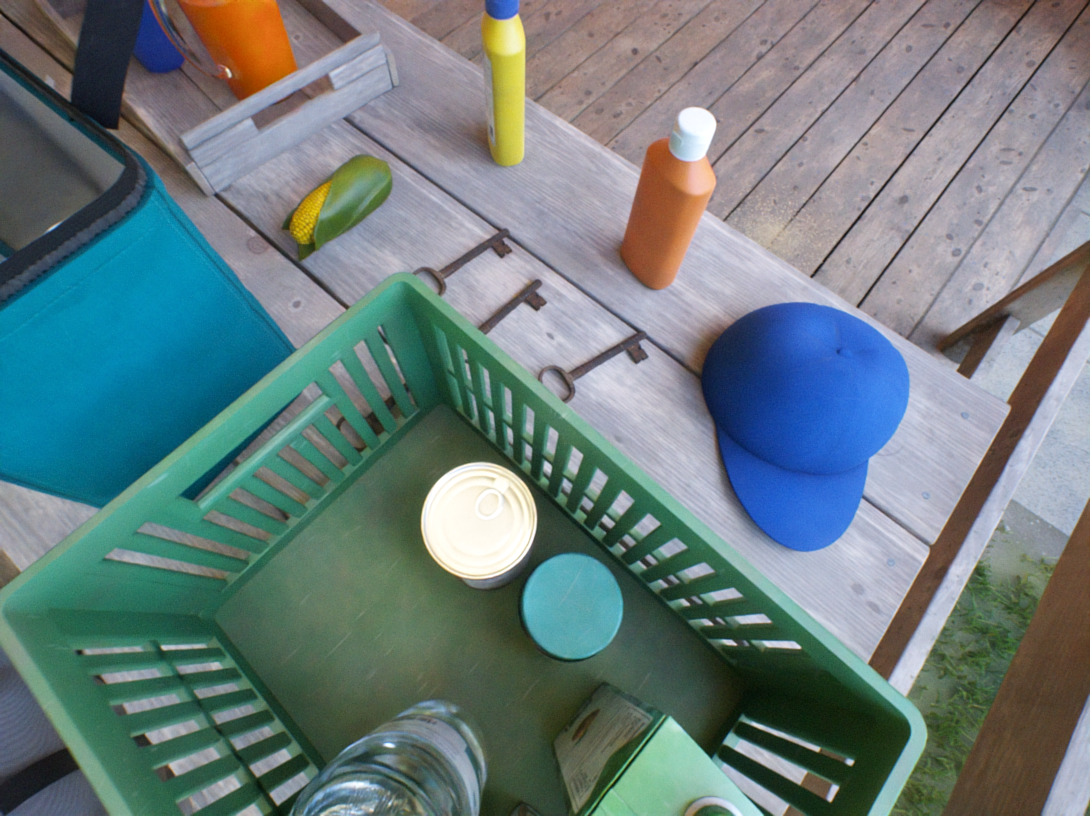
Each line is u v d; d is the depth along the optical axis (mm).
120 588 357
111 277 338
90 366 360
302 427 397
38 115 468
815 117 1806
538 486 516
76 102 353
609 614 385
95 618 344
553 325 611
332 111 710
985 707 1136
